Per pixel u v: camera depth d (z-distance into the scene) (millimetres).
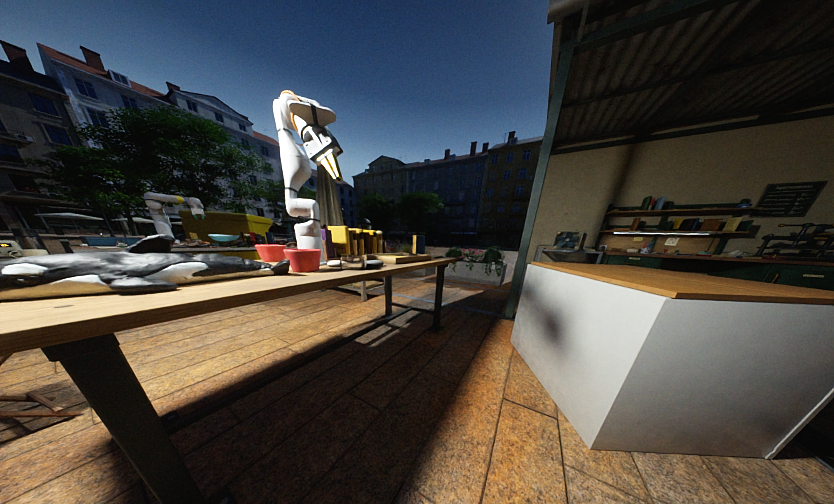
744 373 553
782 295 489
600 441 659
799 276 1700
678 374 559
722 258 1867
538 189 1468
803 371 546
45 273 313
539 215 3063
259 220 3171
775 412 598
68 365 274
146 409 343
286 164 693
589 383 693
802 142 1893
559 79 1262
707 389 575
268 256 831
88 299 321
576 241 2795
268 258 835
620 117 2070
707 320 500
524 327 1204
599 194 2673
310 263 633
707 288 544
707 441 647
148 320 295
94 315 263
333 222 2778
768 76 1517
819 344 516
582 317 747
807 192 1944
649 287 540
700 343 523
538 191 1472
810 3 1050
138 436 342
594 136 2449
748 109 1927
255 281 489
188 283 440
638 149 2399
